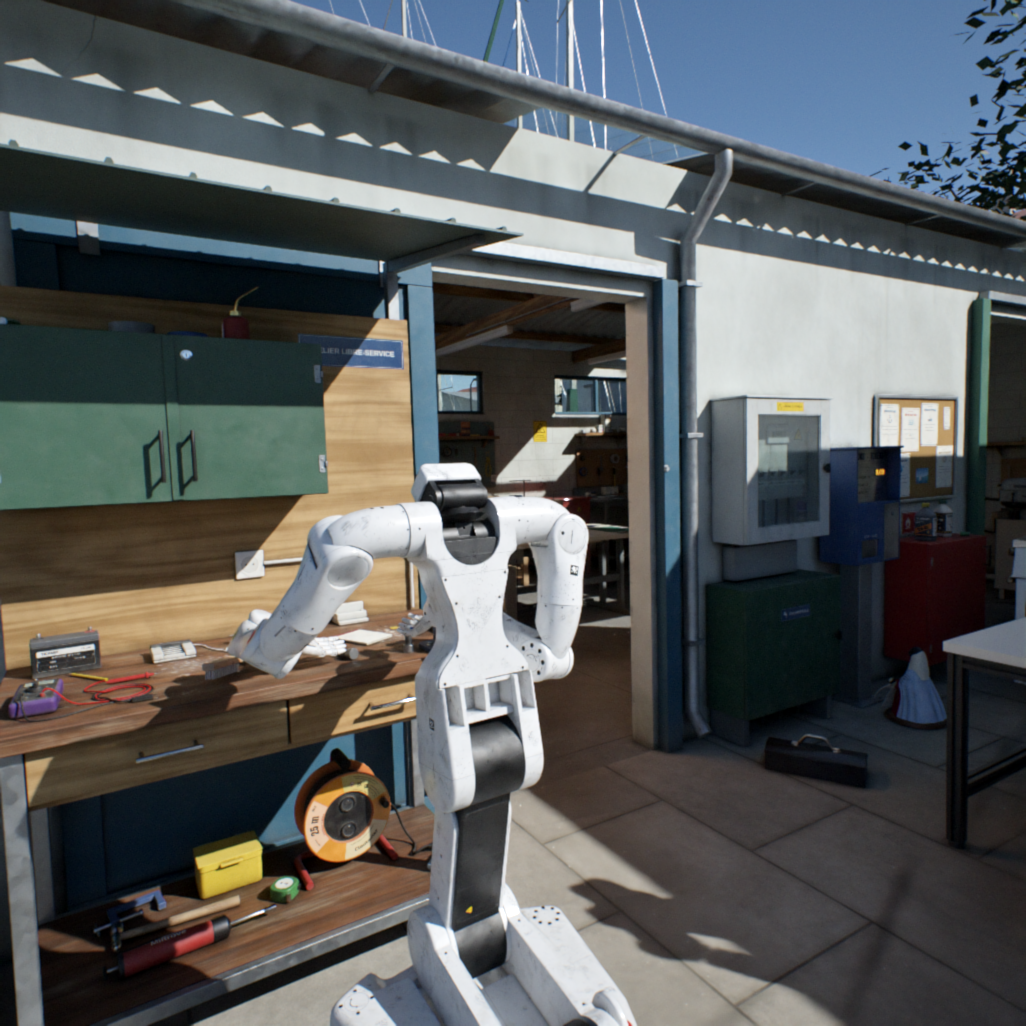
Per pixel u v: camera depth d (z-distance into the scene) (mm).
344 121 2461
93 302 1962
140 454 1810
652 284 3227
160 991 1671
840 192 3852
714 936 2084
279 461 1989
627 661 4843
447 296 6922
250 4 2010
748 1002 1837
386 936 2125
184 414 1857
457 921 1384
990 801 2832
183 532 2109
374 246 2149
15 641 1912
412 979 1508
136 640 2060
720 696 3472
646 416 3267
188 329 2087
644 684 3408
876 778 3044
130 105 2130
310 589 1225
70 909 2102
